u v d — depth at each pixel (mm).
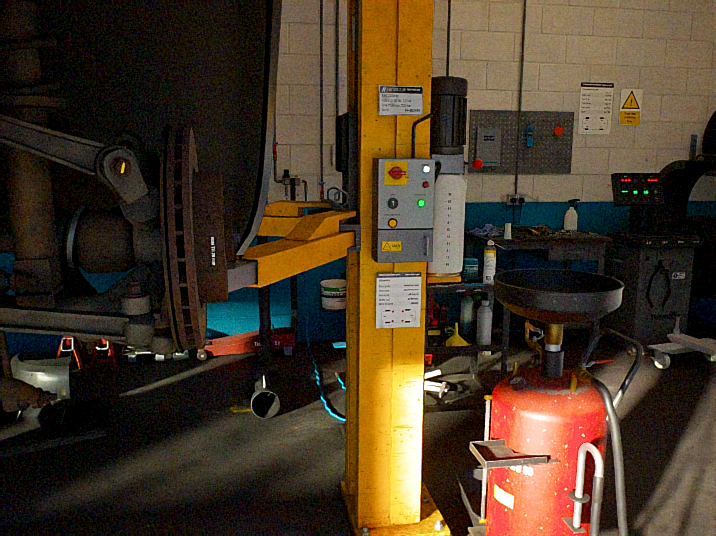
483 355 4993
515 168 5372
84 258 912
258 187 1512
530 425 2042
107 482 3054
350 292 2664
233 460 3283
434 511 2707
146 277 899
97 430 3573
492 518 2221
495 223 5447
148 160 1027
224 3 1188
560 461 2031
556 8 5219
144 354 4951
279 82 4932
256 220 1368
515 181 5390
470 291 3486
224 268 902
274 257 1755
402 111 2297
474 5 5097
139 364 4722
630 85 5450
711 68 5558
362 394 2476
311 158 5076
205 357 4809
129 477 3103
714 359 4856
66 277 1107
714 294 5091
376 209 2260
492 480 2210
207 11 1198
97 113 1274
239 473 3152
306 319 5234
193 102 1322
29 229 835
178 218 864
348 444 2781
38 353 4950
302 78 4958
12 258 4807
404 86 2283
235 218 1383
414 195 2251
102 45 1224
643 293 4945
